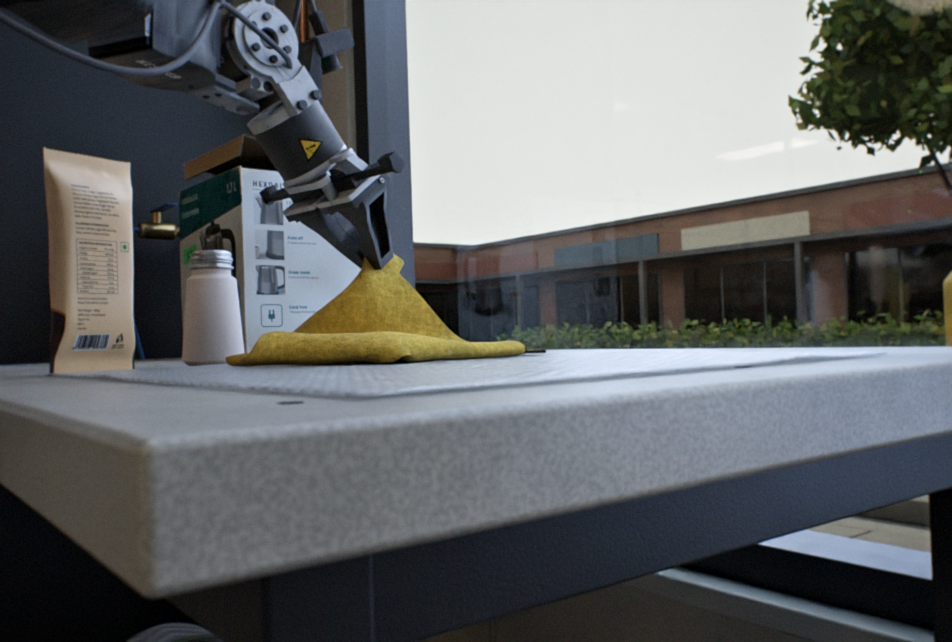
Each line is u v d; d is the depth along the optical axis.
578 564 0.350
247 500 0.210
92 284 0.672
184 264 1.315
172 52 0.525
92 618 1.459
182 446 0.201
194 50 0.509
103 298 0.680
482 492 0.253
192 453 0.202
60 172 0.662
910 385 0.408
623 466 0.289
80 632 1.447
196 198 1.273
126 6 0.483
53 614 1.424
